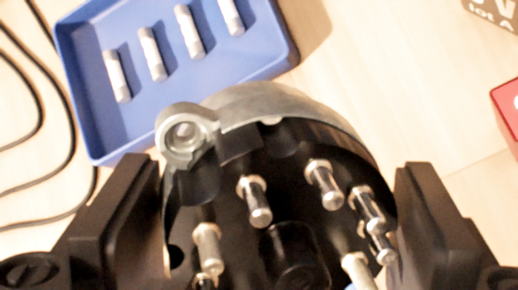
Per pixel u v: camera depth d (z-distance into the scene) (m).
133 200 0.111
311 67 0.241
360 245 0.125
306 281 0.110
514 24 0.201
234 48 0.254
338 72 0.236
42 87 0.296
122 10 0.282
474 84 0.215
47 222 0.277
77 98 0.271
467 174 0.210
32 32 0.305
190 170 0.122
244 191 0.110
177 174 0.121
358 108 0.230
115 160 0.260
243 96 0.134
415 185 0.120
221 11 0.260
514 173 0.204
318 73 0.239
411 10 0.229
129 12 0.280
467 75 0.216
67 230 0.114
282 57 0.231
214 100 0.138
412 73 0.224
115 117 0.272
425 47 0.224
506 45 0.213
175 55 0.265
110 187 0.113
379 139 0.225
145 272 0.121
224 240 0.117
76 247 0.096
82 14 0.282
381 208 0.122
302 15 0.247
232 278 0.122
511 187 0.204
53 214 0.279
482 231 0.205
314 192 0.116
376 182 0.118
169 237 0.114
